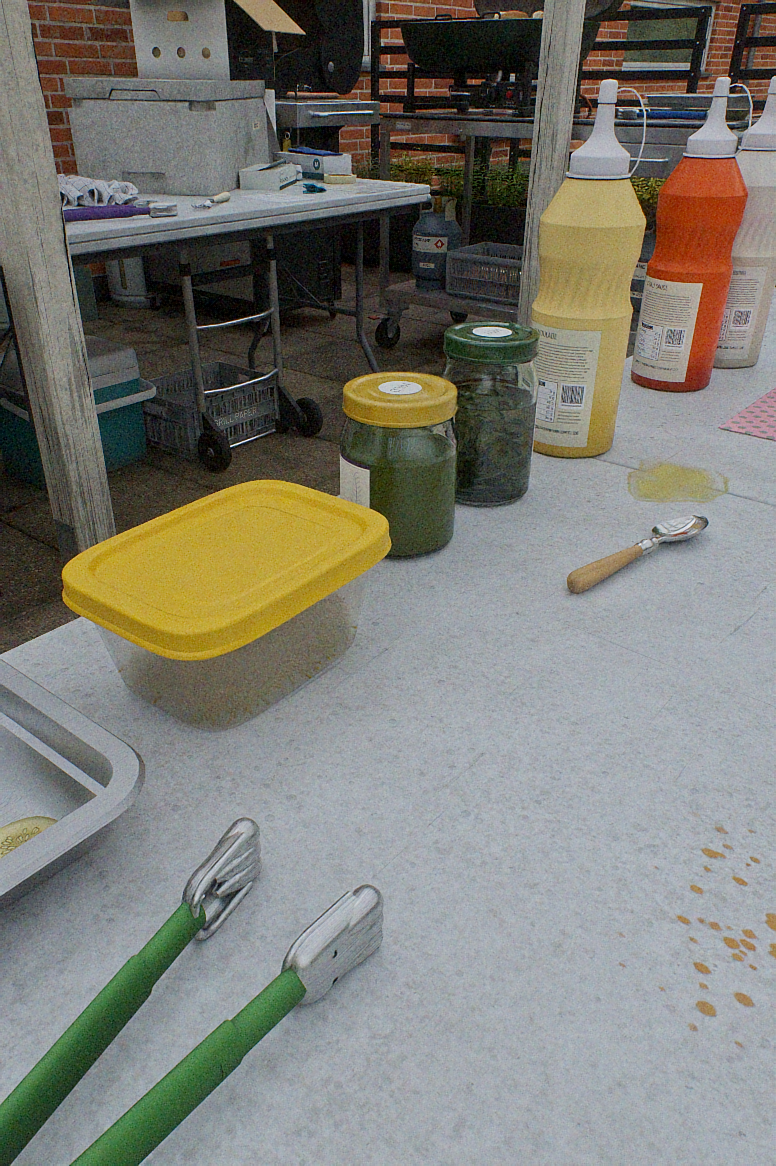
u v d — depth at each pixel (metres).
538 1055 0.305
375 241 5.370
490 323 0.682
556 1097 0.293
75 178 2.260
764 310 0.995
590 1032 0.312
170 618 0.404
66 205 2.204
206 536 0.486
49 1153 0.278
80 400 1.836
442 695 0.480
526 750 0.441
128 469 2.667
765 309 0.995
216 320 4.287
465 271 3.526
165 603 0.425
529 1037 0.310
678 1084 0.297
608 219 0.685
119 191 2.235
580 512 0.684
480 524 0.664
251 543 0.479
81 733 0.389
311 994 0.311
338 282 4.248
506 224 4.780
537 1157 0.277
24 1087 0.269
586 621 0.546
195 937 0.336
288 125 3.423
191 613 0.417
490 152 5.144
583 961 0.337
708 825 0.398
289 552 0.470
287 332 4.099
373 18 5.500
